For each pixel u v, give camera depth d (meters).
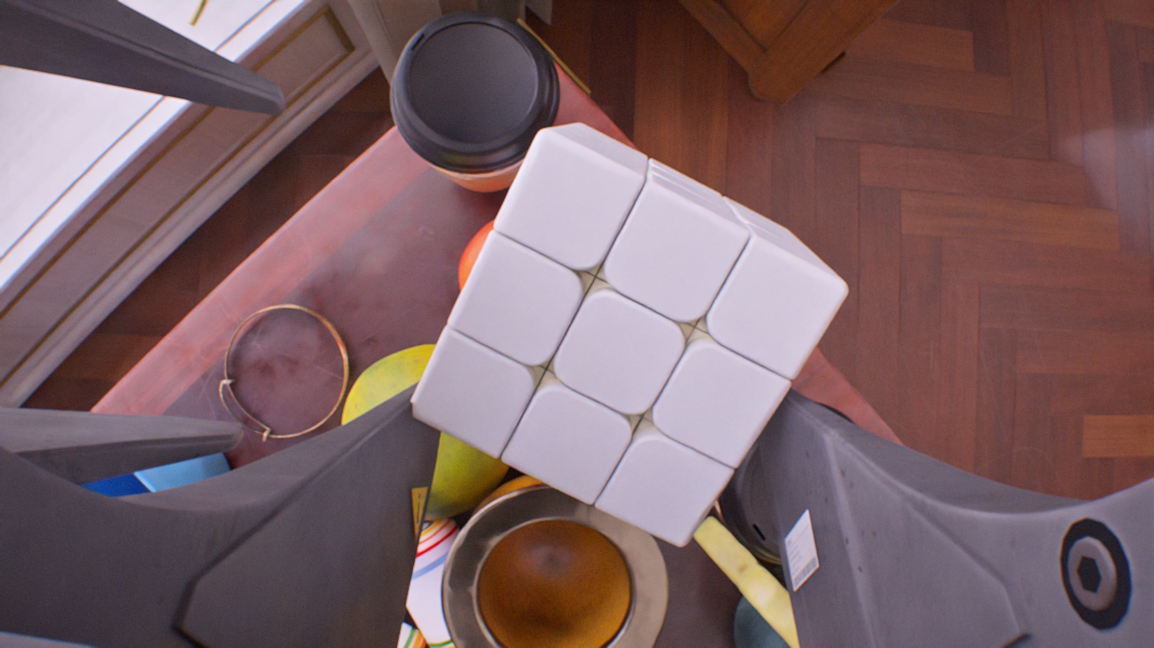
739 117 1.171
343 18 0.980
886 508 0.086
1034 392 1.179
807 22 0.853
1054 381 1.182
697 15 1.057
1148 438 1.189
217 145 1.006
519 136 0.277
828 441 0.106
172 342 0.369
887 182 1.180
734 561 0.320
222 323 0.371
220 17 0.829
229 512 0.070
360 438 0.107
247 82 0.121
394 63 0.894
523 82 0.279
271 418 0.370
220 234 1.116
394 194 0.379
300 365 0.372
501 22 0.277
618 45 1.165
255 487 0.083
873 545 0.090
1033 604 0.056
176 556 0.060
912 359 1.168
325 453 0.099
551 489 0.287
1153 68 1.225
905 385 1.166
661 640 0.376
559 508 0.287
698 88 1.169
